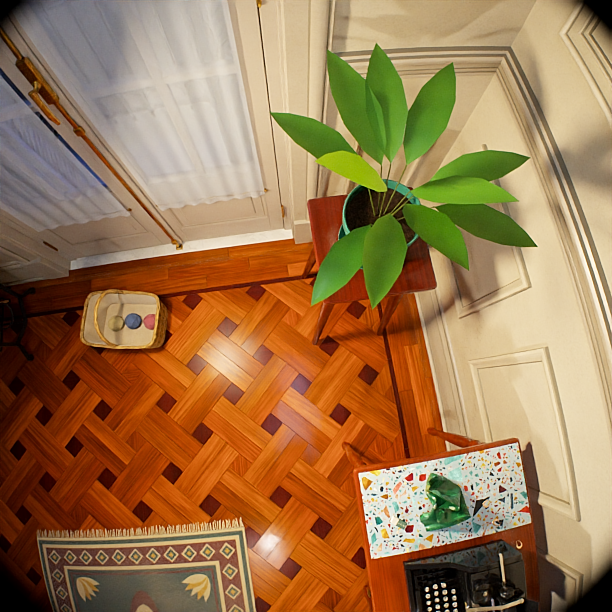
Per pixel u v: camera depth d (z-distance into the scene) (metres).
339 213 1.016
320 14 0.678
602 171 0.639
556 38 0.665
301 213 1.563
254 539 1.519
